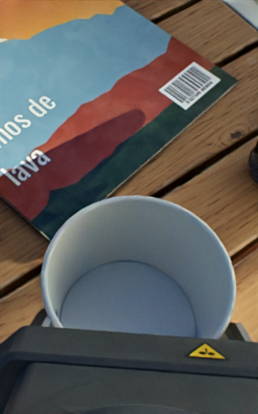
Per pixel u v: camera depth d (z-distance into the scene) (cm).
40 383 19.3
